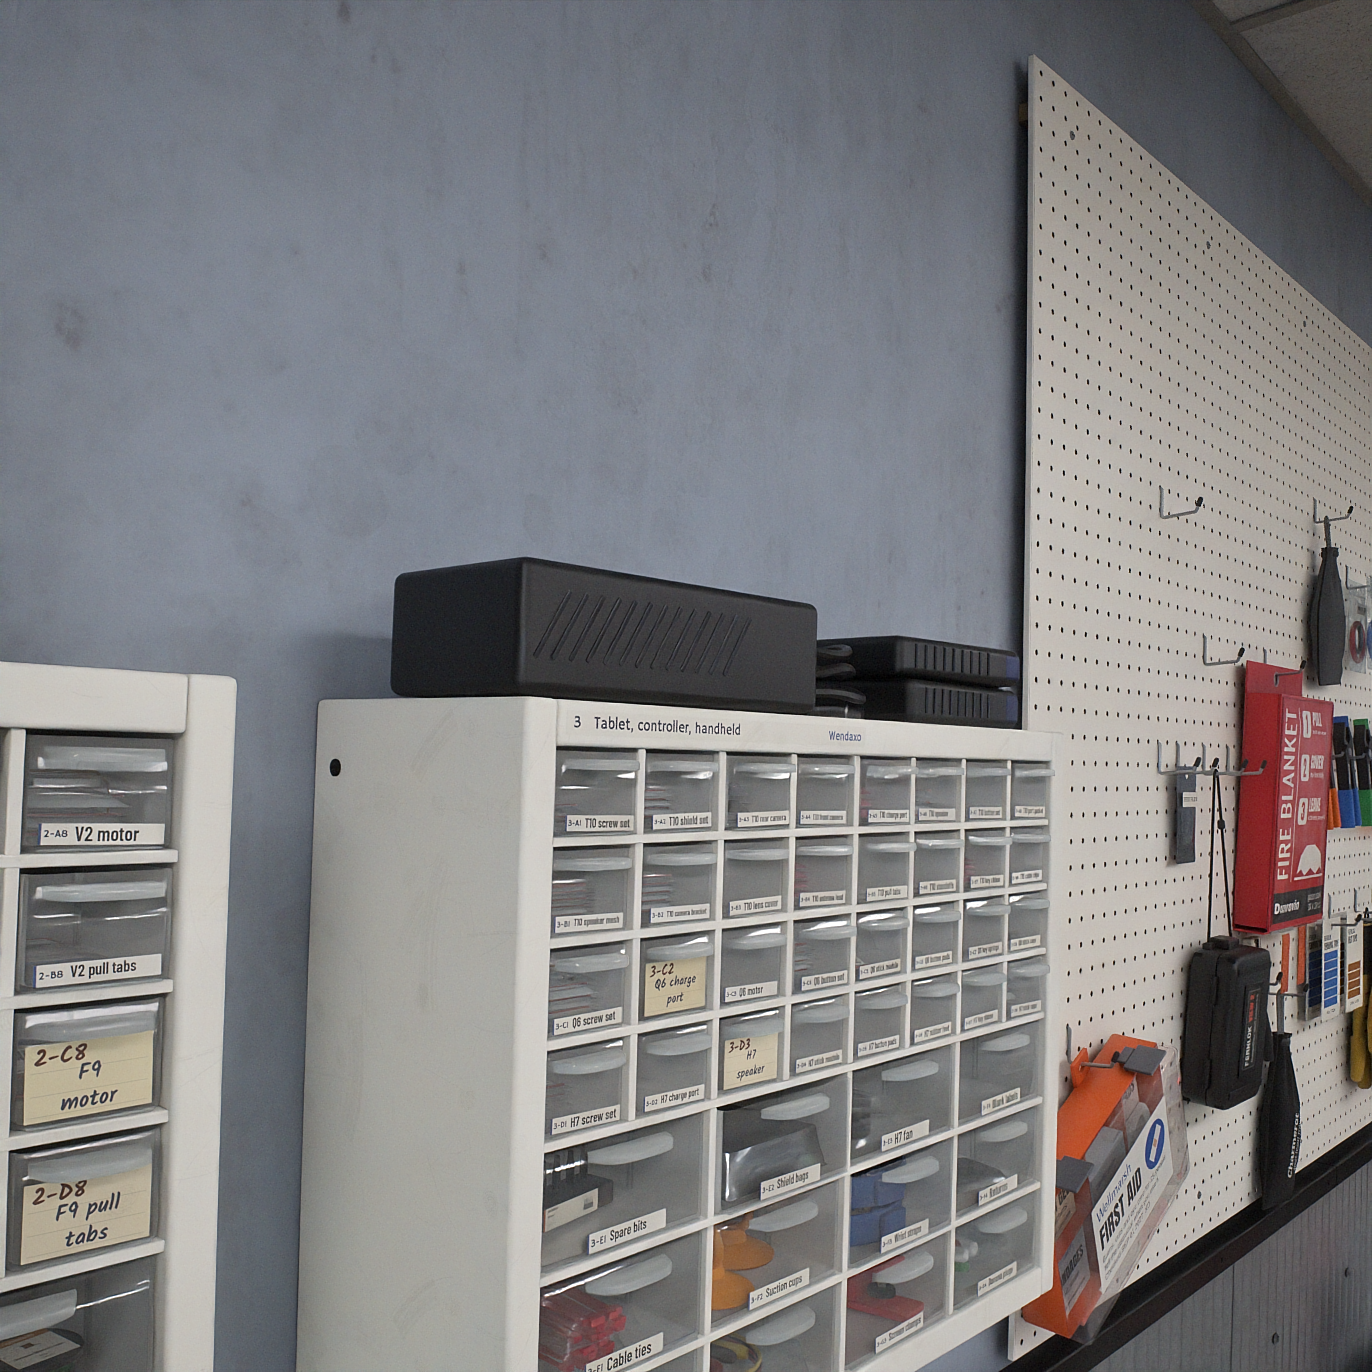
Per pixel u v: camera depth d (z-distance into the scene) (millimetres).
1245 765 1473
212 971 458
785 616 712
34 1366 431
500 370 776
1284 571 1727
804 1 1000
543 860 572
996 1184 866
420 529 732
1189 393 1496
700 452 905
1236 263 1616
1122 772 1349
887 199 1080
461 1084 584
